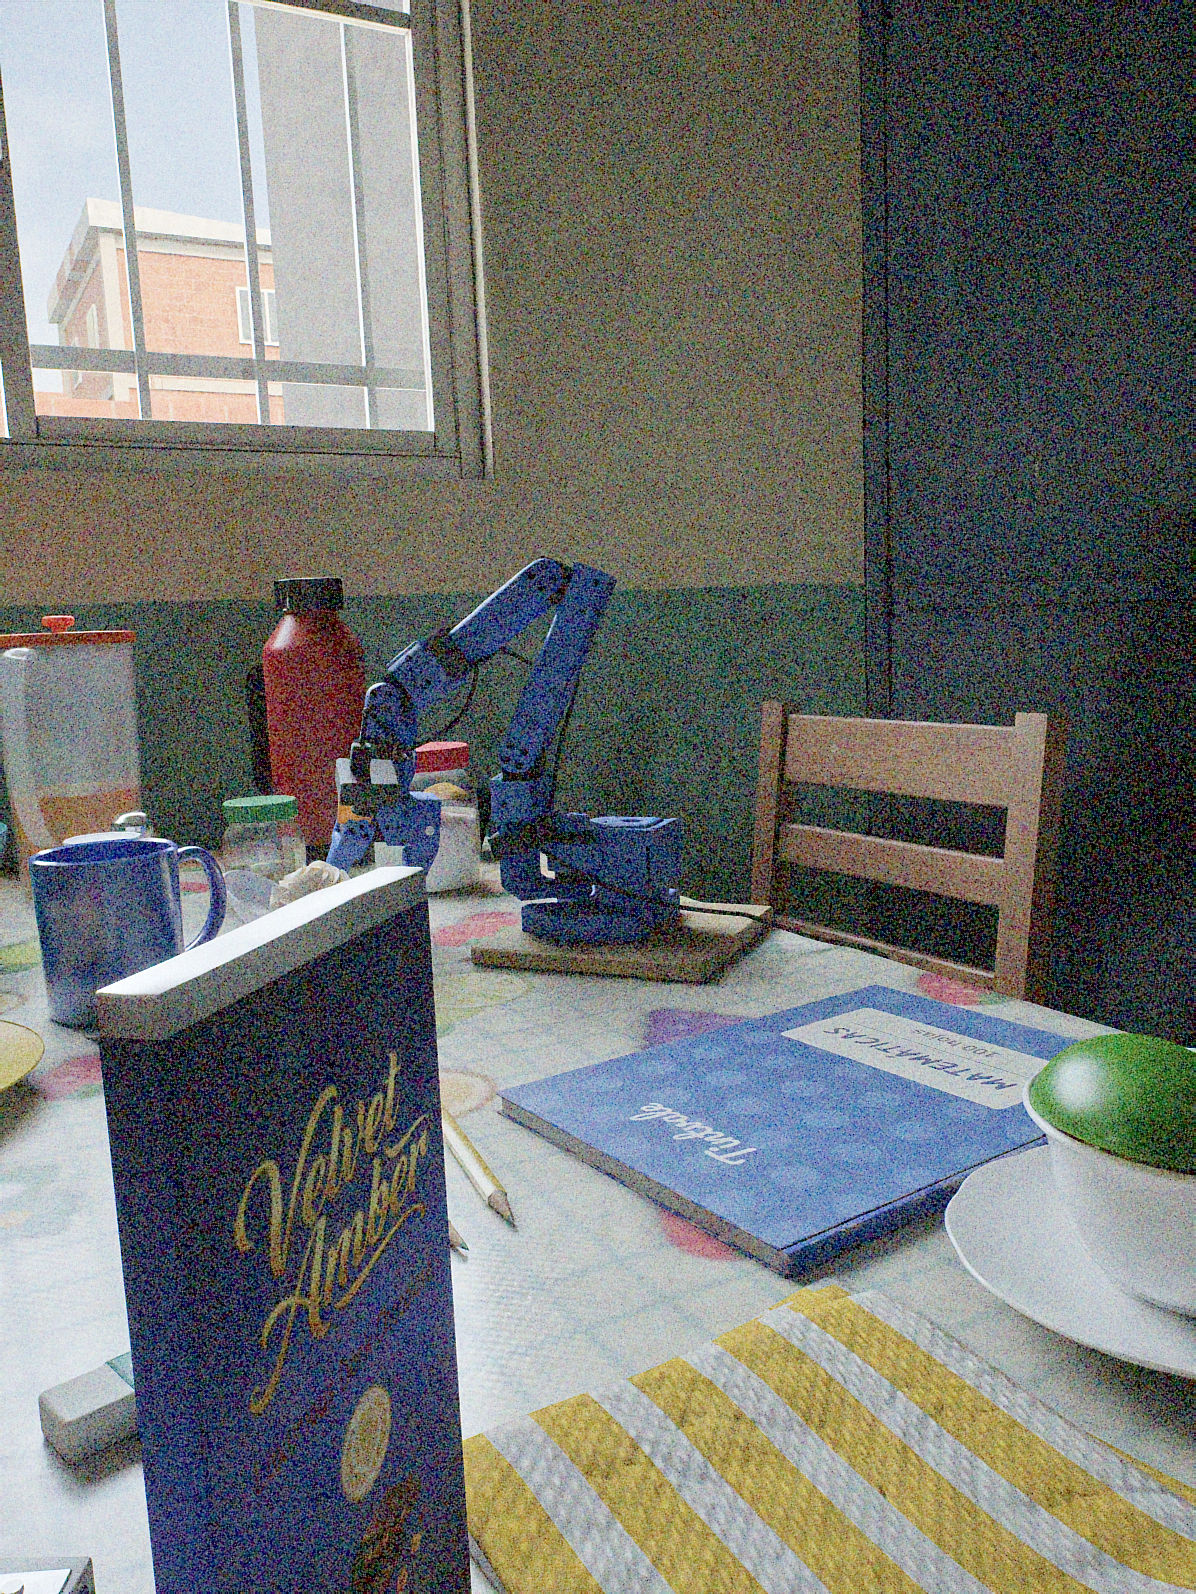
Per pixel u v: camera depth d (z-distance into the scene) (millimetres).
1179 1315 360
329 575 1369
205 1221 159
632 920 785
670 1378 338
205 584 1308
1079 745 1990
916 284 1739
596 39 1458
